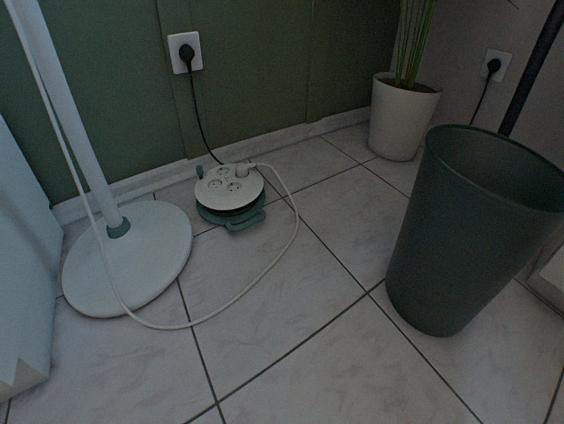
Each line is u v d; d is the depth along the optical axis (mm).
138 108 590
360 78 969
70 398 323
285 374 369
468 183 253
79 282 441
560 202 270
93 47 473
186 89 627
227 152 791
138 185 675
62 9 409
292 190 708
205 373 368
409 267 382
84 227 593
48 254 468
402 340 404
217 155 776
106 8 452
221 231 589
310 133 945
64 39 435
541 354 366
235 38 638
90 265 464
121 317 426
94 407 319
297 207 654
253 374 368
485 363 366
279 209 648
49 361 355
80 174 581
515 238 246
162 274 467
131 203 627
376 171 786
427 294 363
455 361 373
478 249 275
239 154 817
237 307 450
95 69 495
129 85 553
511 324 411
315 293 472
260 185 633
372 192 705
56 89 312
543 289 445
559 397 317
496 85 707
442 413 321
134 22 495
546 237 243
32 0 255
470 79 772
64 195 579
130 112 584
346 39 836
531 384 335
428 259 339
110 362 368
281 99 818
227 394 348
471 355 378
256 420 324
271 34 686
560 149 605
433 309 367
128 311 411
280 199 678
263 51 699
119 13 470
